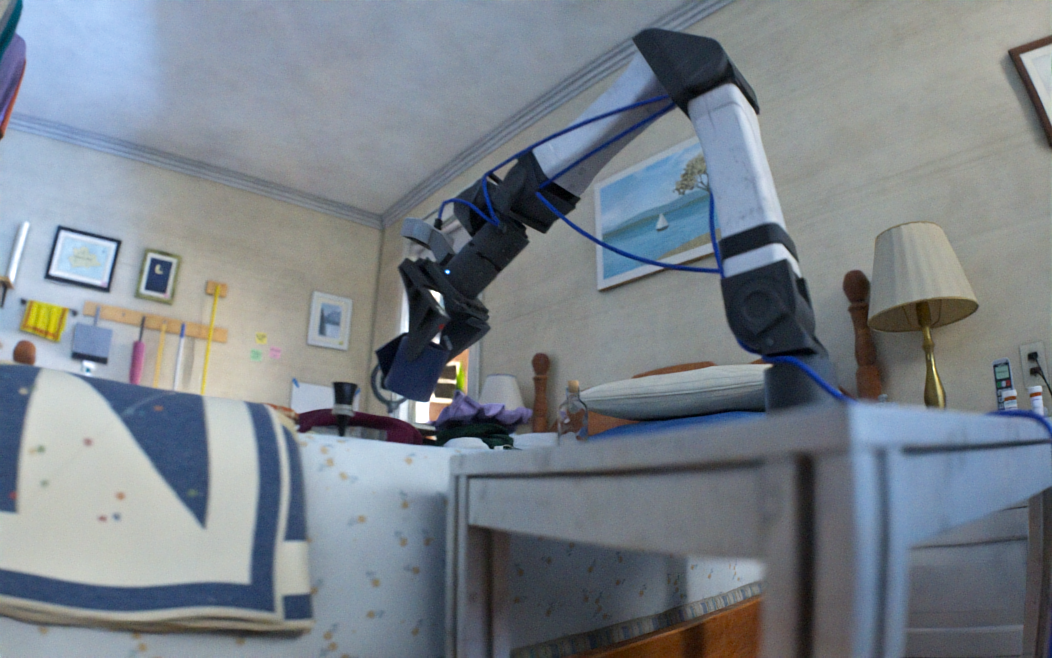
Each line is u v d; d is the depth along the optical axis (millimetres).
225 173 3496
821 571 160
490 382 2492
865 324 1425
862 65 1587
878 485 170
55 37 1985
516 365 2725
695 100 521
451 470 452
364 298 4113
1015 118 1170
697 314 1984
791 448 181
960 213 1302
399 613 456
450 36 2445
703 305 1971
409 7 2247
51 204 2670
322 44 2436
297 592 374
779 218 467
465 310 688
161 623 308
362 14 2266
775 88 1858
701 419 1264
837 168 1635
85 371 2563
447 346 758
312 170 3583
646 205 2231
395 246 4084
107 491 310
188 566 329
